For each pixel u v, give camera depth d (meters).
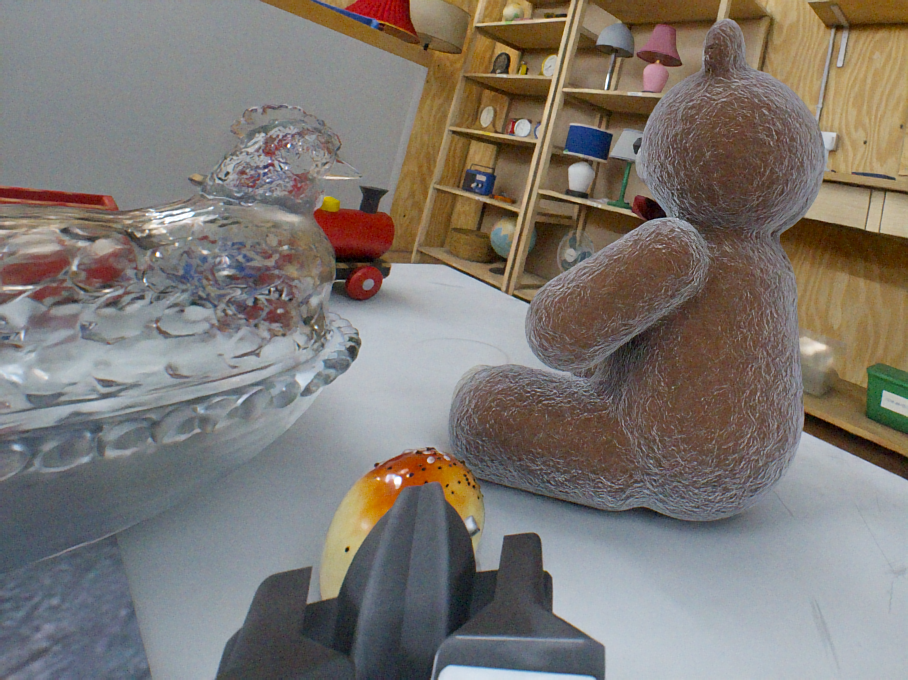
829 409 1.460
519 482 0.204
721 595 0.178
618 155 2.246
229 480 0.182
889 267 1.878
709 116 0.209
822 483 0.274
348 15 1.859
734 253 0.215
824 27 2.225
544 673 0.054
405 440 0.230
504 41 3.281
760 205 0.210
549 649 0.055
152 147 0.801
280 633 0.058
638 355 0.210
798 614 0.177
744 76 0.221
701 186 0.210
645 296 0.196
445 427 0.248
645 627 0.158
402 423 0.244
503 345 0.379
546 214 2.650
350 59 1.065
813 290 2.019
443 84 3.386
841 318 1.937
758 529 0.221
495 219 3.222
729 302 0.206
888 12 1.967
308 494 0.184
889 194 1.398
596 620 0.157
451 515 0.083
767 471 0.199
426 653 0.064
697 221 0.221
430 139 3.358
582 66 3.048
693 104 0.215
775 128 0.208
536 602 0.064
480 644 0.056
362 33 1.079
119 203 0.777
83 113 0.727
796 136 0.213
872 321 1.873
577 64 3.078
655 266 0.197
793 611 0.178
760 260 0.218
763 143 0.205
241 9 0.879
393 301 0.427
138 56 0.770
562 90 2.513
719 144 0.205
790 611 0.178
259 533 0.162
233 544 0.156
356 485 0.155
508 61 3.042
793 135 0.212
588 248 2.500
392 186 1.202
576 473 0.199
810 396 1.539
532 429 0.203
